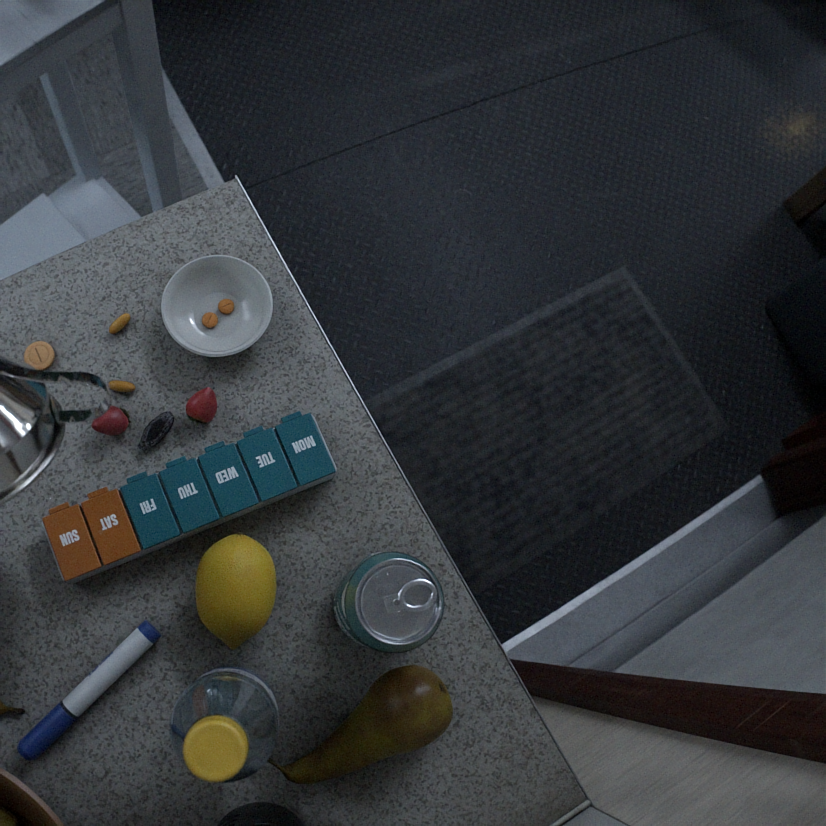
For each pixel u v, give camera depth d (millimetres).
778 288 1853
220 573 525
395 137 1767
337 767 529
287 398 625
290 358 634
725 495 1676
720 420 1718
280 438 586
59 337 604
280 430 587
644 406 1688
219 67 1740
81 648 547
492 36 1903
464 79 1848
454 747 575
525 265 1736
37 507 567
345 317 1628
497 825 564
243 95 1730
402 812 555
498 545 1550
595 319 1723
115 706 540
